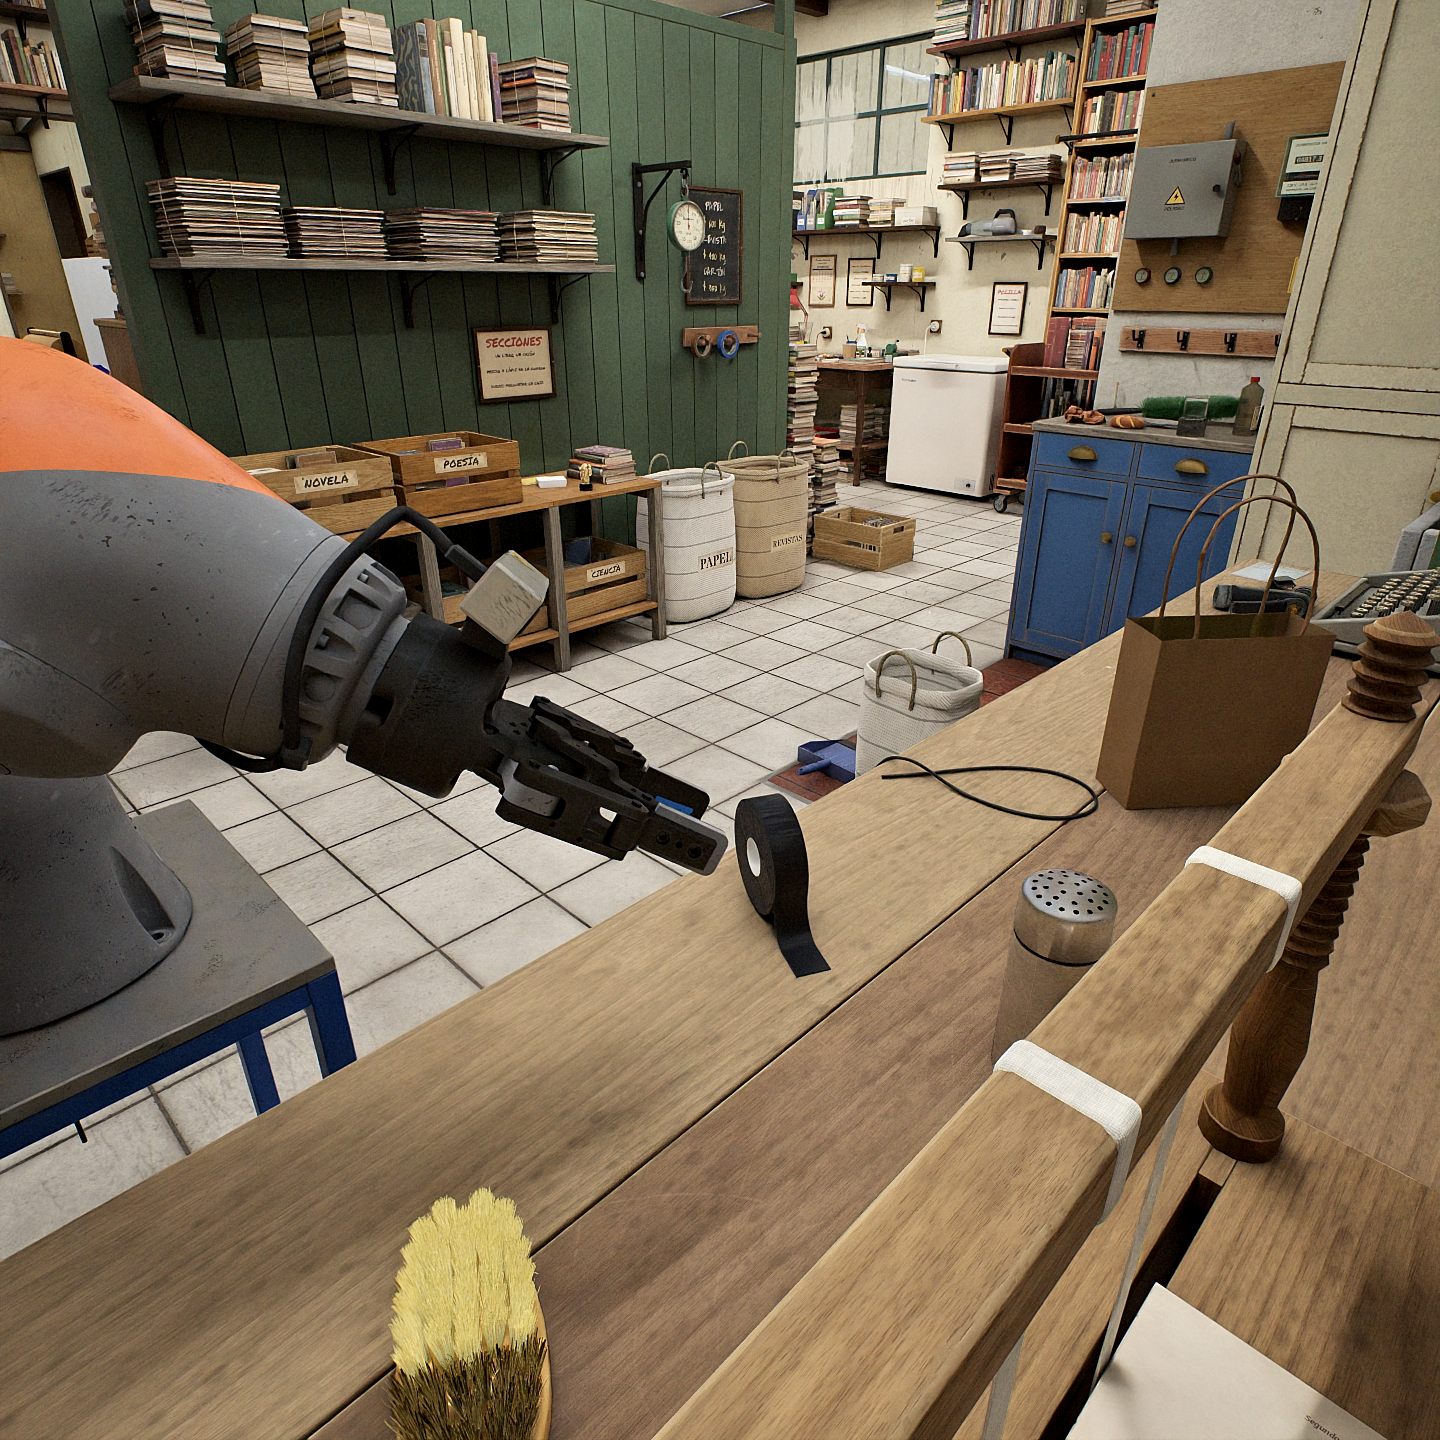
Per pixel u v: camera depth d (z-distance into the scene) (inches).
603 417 150.05
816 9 253.54
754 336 165.13
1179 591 121.41
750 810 25.68
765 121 155.60
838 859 28.82
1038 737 36.62
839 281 280.22
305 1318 16.00
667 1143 19.43
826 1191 18.26
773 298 169.07
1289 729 30.83
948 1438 5.74
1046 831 30.35
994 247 244.24
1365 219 92.75
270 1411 14.68
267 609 14.12
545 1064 21.22
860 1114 19.95
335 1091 20.50
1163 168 119.61
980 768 34.02
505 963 78.21
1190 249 123.68
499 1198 18.11
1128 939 8.94
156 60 90.62
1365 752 12.51
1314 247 96.05
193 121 100.06
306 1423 14.54
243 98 94.12
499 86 119.82
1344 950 24.91
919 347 268.25
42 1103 27.22
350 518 109.24
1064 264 224.81
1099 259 226.94
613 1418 14.60
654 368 154.46
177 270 103.04
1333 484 101.49
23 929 29.01
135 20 91.15
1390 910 26.51
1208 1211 16.89
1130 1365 13.72
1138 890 27.36
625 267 144.53
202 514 14.00
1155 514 120.58
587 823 16.25
